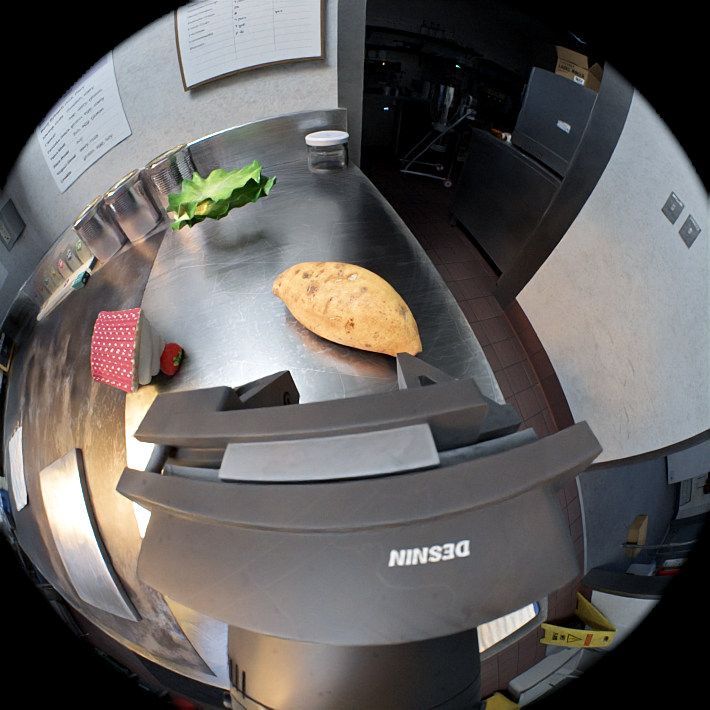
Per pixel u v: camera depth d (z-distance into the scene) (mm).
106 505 105
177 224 178
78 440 125
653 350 371
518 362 1161
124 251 244
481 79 1299
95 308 196
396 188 1887
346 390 161
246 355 170
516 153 736
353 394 160
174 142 208
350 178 290
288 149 300
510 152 768
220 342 175
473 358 172
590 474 851
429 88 1458
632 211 291
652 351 376
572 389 864
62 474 95
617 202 342
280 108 233
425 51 1006
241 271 206
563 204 615
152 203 234
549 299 914
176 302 193
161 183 196
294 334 178
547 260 847
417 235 1562
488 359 1163
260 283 199
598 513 723
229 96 177
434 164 2098
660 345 331
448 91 1030
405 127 1795
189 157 199
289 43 109
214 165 275
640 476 740
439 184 1998
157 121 150
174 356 158
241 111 214
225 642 68
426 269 209
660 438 310
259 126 242
